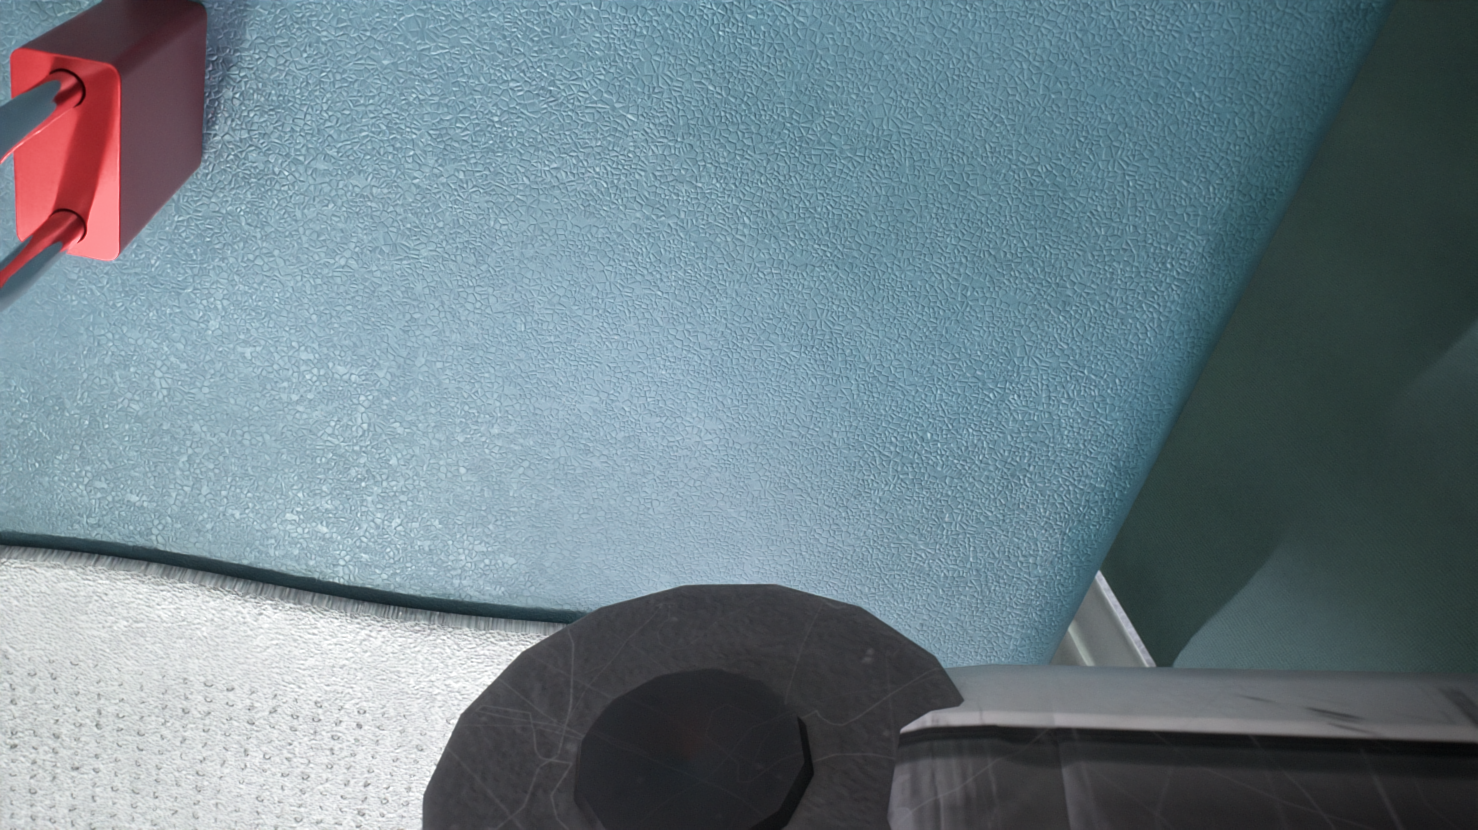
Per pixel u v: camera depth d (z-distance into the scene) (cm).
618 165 24.0
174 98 21.7
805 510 27.9
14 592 29.5
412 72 23.2
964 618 29.3
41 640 30.3
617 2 22.4
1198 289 24.9
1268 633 33.8
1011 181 23.8
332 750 31.9
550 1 22.5
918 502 27.6
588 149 23.8
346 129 23.9
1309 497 34.5
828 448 27.0
